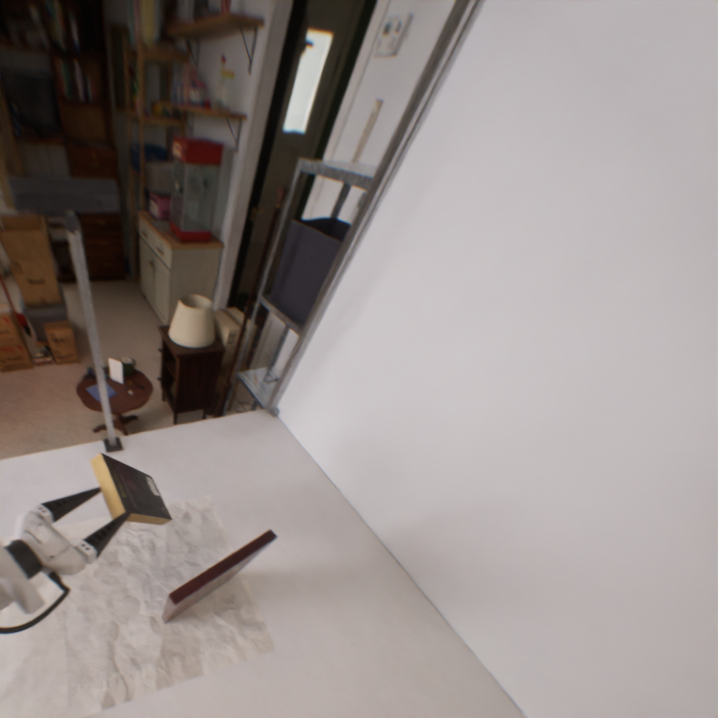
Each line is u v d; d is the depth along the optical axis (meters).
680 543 0.352
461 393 0.519
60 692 0.525
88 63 2.553
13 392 2.274
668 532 0.358
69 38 2.424
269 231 1.031
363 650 0.601
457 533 0.582
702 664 0.358
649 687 0.402
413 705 0.549
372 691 0.559
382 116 1.150
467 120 0.430
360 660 0.589
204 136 2.287
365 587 0.682
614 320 0.357
